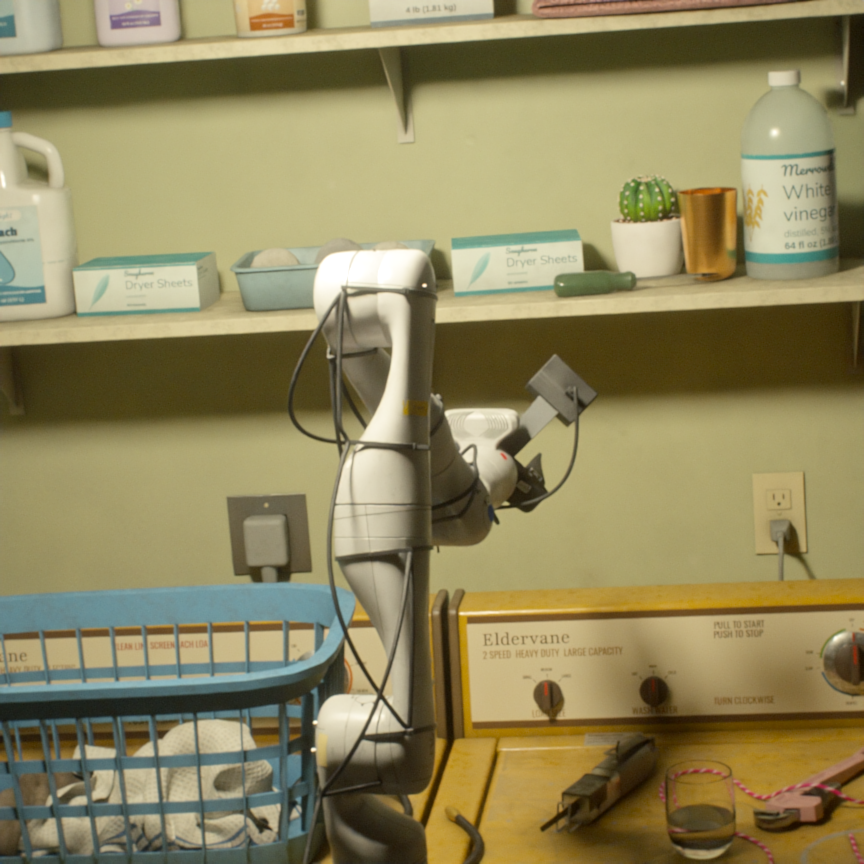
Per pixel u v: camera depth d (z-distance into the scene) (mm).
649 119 3072
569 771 2879
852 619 2963
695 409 3148
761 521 3165
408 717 2107
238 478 3252
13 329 2999
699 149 3073
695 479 3169
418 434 2145
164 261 3046
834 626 2966
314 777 2632
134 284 3035
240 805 2582
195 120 3150
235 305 3058
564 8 2794
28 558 3318
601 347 3146
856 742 2903
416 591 2136
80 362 3245
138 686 2523
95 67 3152
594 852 2622
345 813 2148
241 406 3229
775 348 3117
